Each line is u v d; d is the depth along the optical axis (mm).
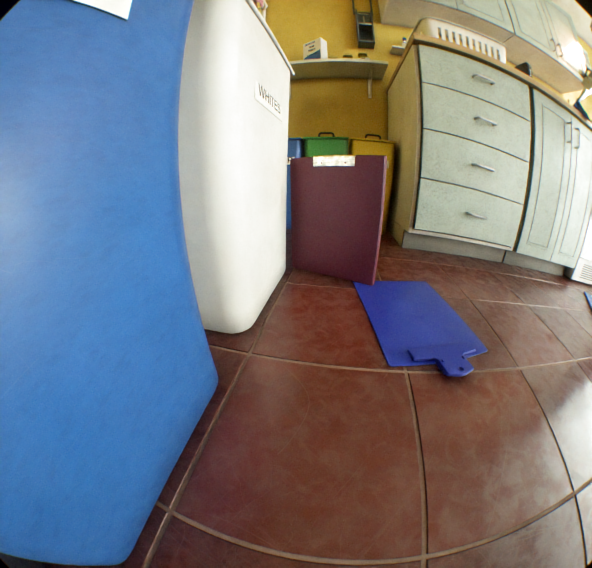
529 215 527
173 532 94
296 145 857
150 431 134
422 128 534
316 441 203
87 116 54
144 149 106
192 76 156
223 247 285
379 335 358
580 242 442
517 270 647
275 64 265
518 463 111
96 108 57
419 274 590
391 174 841
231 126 210
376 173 399
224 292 322
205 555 81
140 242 125
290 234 990
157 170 124
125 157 93
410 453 175
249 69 195
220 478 159
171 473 152
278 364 311
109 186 89
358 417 227
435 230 694
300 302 465
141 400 130
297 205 537
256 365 309
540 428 132
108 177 86
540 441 117
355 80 851
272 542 102
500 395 207
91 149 67
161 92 96
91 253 87
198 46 131
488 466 128
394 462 169
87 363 85
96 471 69
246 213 300
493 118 406
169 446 156
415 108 516
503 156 465
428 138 537
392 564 70
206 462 173
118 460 92
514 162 457
